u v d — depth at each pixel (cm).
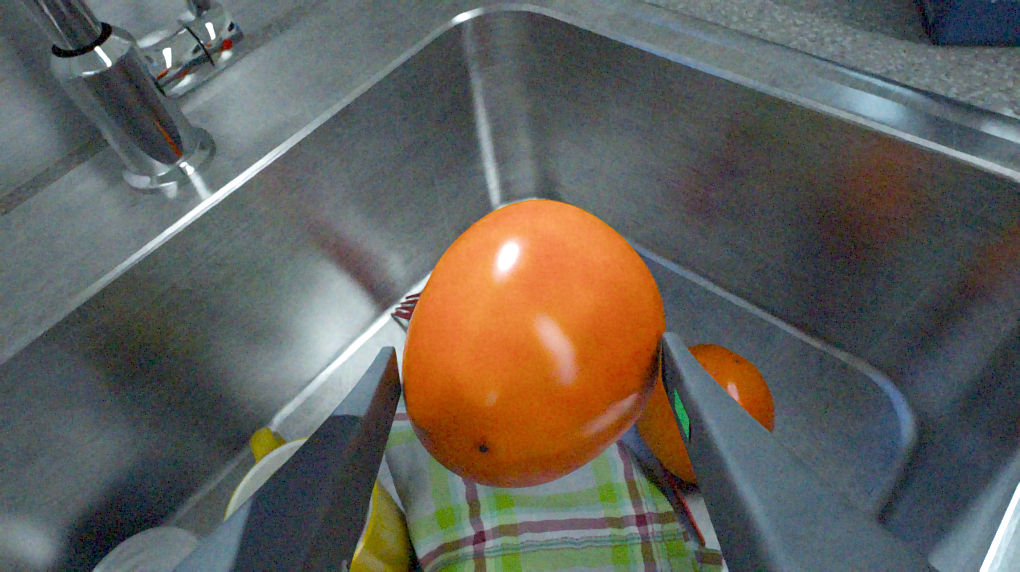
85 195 38.1
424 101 45.2
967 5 34.3
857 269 39.4
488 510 37.1
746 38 38.4
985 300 34.3
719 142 40.4
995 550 21.4
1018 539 21.3
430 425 16.2
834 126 34.6
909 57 36.2
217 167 38.0
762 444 12.6
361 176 43.8
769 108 36.6
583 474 39.3
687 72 38.8
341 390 47.9
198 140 38.2
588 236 17.3
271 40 45.2
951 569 23.5
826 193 37.5
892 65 36.0
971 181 31.6
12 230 37.1
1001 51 35.5
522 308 15.5
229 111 41.1
